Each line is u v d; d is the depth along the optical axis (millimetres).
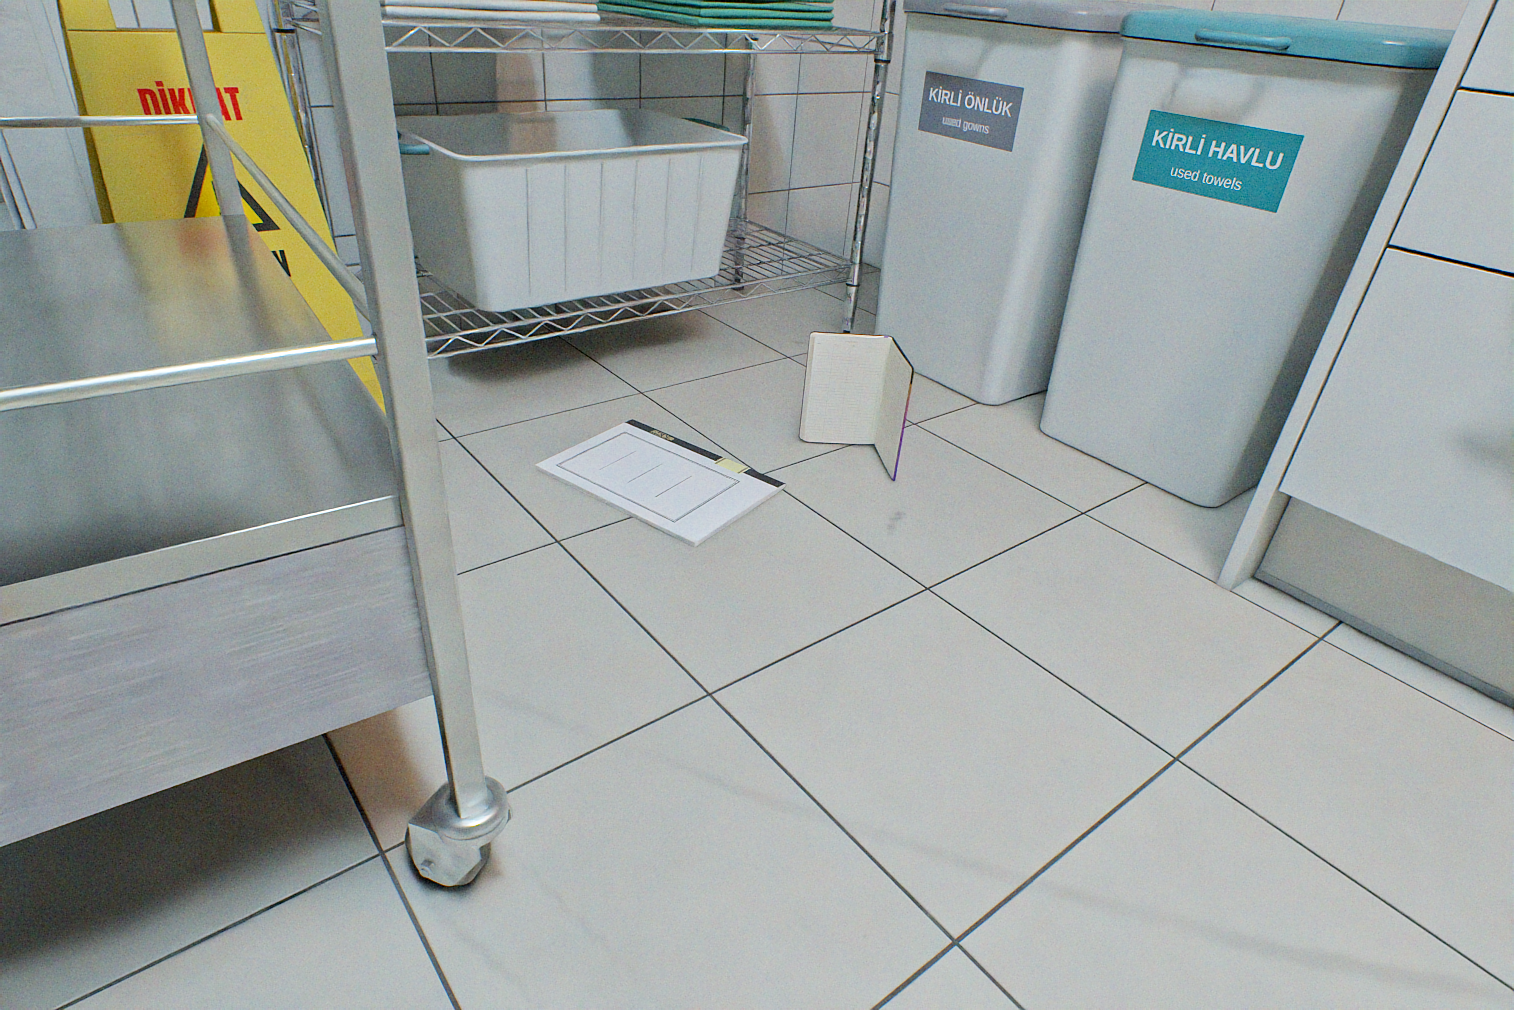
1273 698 951
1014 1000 651
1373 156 1018
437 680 569
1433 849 793
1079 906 720
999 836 774
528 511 1170
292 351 431
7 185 1231
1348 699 958
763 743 848
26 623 434
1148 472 1341
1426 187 846
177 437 554
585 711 868
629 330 1752
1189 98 1129
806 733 862
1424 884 761
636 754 825
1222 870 759
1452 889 758
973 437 1445
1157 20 1121
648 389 1520
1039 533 1208
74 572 437
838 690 917
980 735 876
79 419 565
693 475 1261
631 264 1430
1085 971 673
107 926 652
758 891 712
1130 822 796
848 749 848
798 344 1748
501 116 1498
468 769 620
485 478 1232
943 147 1454
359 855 716
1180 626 1049
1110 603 1079
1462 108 809
